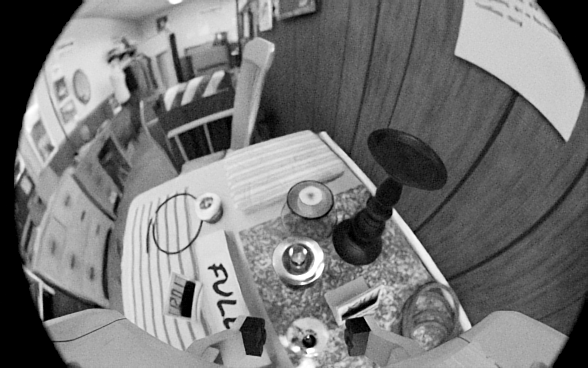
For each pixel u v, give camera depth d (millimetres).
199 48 3034
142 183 1356
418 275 297
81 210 516
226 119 1020
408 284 286
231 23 2909
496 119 128
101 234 739
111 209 957
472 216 214
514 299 109
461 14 80
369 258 315
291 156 449
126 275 231
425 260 299
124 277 225
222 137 1102
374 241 325
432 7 112
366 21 243
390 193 205
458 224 247
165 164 1550
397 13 174
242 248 327
